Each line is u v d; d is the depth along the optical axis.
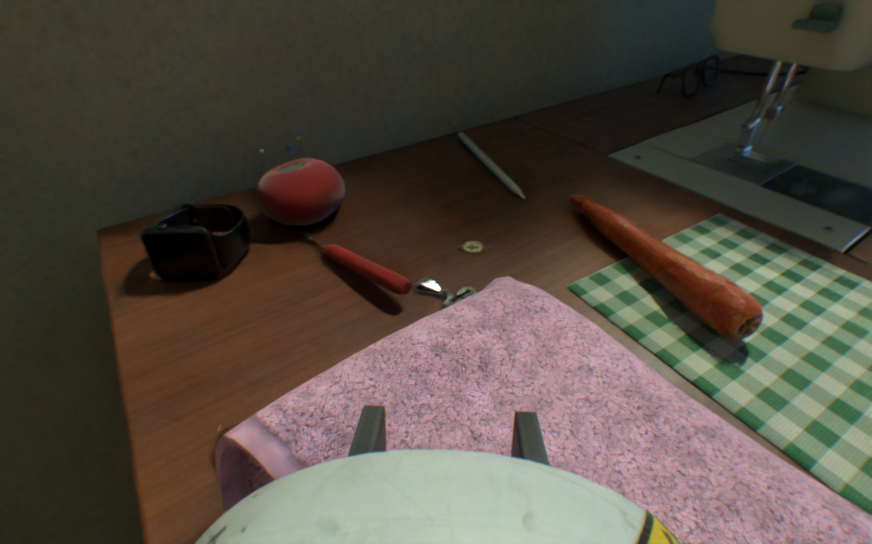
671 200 0.376
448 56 0.483
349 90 0.438
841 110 0.551
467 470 0.053
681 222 0.348
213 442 0.203
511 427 0.171
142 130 0.356
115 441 0.483
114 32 0.317
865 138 0.480
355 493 0.050
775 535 0.140
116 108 0.339
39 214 0.344
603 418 0.174
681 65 0.750
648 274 0.296
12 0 0.281
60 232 0.358
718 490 0.152
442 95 0.504
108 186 0.361
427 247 0.324
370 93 0.452
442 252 0.319
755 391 0.222
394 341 0.191
